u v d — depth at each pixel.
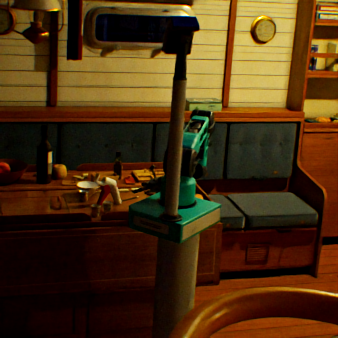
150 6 4.449
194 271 3.002
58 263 3.167
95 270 3.222
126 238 3.232
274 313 1.920
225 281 4.368
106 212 3.227
